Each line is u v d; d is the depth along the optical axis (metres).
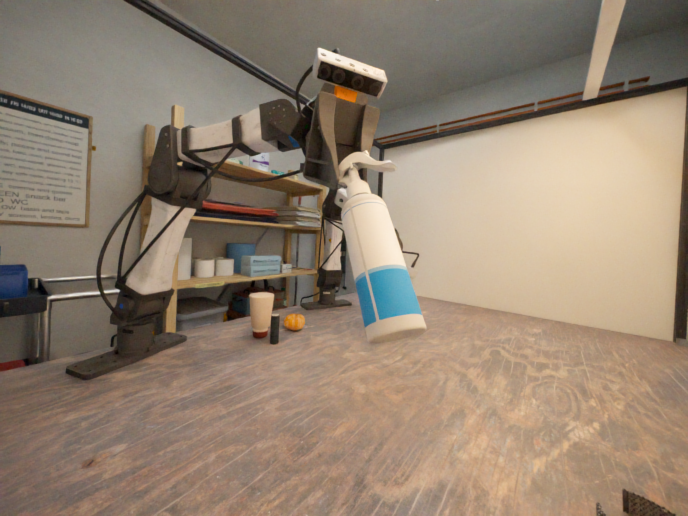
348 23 1.616
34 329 1.154
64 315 1.267
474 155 1.143
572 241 0.933
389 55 1.878
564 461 0.324
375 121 0.318
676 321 0.770
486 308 1.094
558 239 0.958
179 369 0.500
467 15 1.522
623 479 0.302
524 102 1.974
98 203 1.348
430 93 2.332
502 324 0.880
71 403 0.390
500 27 1.595
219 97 1.823
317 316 0.877
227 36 1.767
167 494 0.261
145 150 1.448
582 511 0.263
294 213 1.811
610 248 0.873
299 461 0.307
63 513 0.240
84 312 1.323
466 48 1.778
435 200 1.247
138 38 1.451
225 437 0.338
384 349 0.634
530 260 1.009
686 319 0.758
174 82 1.600
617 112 0.870
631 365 0.607
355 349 0.627
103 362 0.493
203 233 1.774
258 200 2.107
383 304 0.186
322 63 0.301
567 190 0.945
